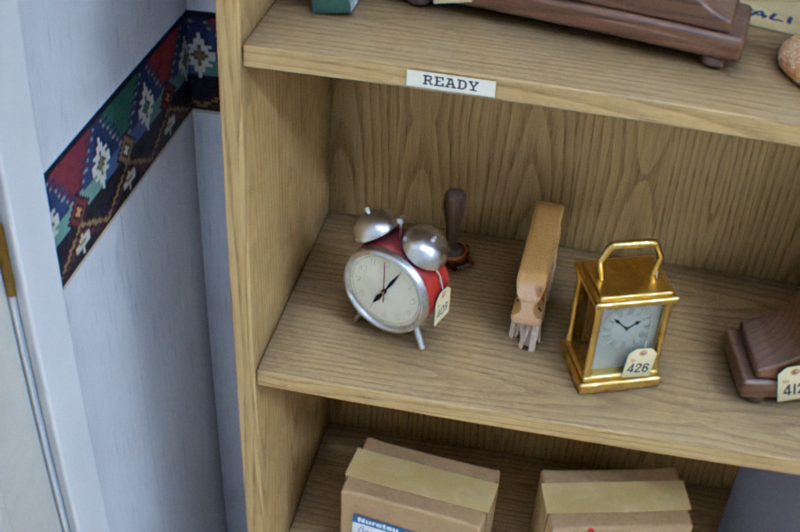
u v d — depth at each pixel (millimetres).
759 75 884
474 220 1286
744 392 1068
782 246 1222
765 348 1075
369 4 952
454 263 1234
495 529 1392
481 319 1171
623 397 1086
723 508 1431
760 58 910
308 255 1248
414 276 1060
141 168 1164
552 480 1289
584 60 886
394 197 1289
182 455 1461
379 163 1266
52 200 965
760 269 1246
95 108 1023
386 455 1309
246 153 945
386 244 1075
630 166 1202
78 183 1014
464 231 1298
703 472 1451
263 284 1072
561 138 1200
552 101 856
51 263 955
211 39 1230
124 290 1171
